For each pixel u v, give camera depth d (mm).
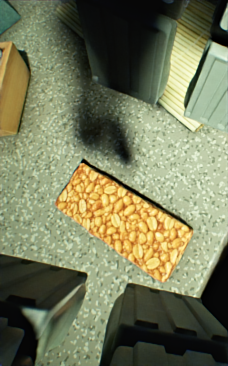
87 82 253
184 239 172
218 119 71
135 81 65
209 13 234
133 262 176
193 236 186
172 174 204
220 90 60
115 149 222
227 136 205
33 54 282
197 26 235
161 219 179
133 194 191
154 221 180
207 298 997
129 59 57
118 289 185
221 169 197
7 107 231
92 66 63
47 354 181
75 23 267
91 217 191
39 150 239
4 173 239
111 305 182
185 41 234
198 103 66
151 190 204
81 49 269
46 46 282
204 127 211
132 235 180
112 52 57
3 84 226
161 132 218
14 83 242
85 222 190
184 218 191
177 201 196
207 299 996
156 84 64
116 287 186
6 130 230
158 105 228
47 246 207
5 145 249
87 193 198
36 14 303
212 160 201
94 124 235
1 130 224
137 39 52
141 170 211
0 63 234
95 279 190
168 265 169
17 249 211
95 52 57
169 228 176
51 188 223
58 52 275
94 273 192
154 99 70
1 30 301
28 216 219
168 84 222
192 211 192
